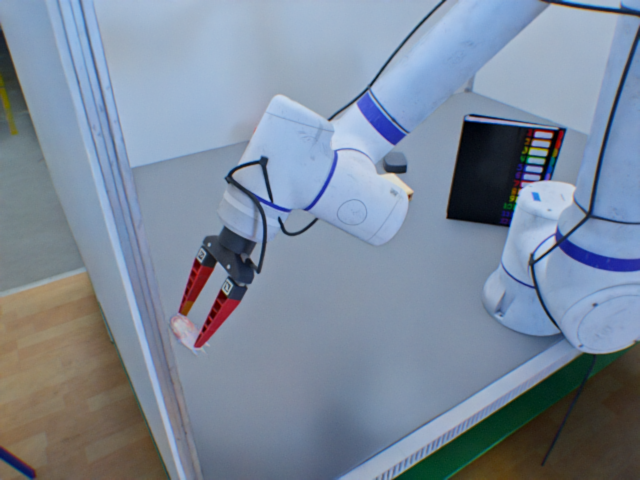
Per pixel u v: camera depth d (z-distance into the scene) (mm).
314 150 672
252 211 678
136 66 1535
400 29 2007
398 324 1073
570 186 999
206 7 1559
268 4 1662
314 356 996
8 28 910
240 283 705
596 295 769
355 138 797
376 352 1006
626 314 787
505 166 1298
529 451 1587
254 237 694
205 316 1089
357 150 772
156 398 479
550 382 1525
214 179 1622
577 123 1990
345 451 824
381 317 1091
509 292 1051
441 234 1363
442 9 2071
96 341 1973
